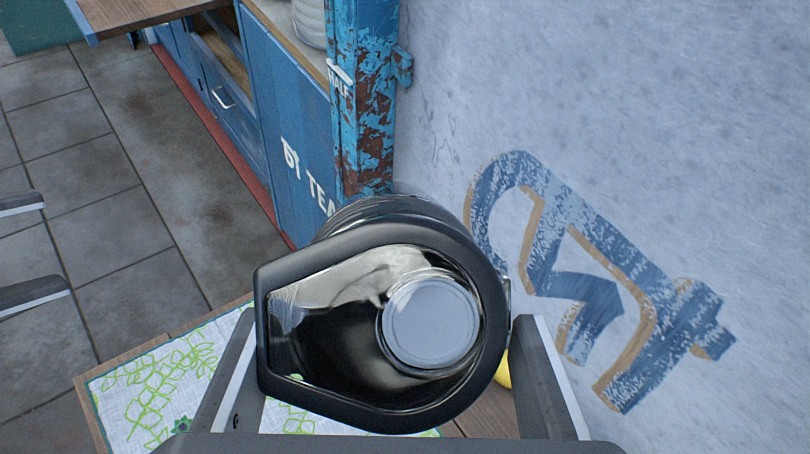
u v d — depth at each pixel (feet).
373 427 0.532
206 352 2.314
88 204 5.956
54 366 4.805
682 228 1.521
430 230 0.516
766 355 1.467
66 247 5.579
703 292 1.546
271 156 4.906
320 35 3.261
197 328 2.381
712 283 1.514
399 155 2.764
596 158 1.677
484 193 2.258
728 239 1.417
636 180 1.585
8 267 5.406
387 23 2.227
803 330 1.349
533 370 0.513
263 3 3.651
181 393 2.200
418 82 2.334
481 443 0.385
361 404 0.533
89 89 7.121
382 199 0.650
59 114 6.803
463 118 2.170
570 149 1.753
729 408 1.651
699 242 1.494
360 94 2.399
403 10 2.204
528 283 2.264
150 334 5.033
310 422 2.150
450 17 1.977
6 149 6.399
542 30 1.644
